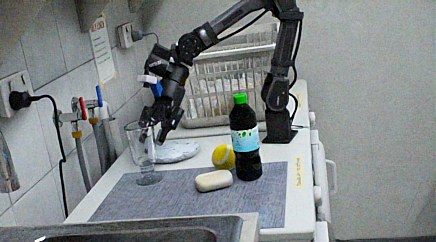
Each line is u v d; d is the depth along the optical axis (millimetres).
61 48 1463
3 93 1111
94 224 1033
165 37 2208
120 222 1025
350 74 2135
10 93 1132
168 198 1227
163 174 1373
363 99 2158
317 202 1279
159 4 2168
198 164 1408
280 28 1416
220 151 1304
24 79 1187
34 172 1264
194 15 2160
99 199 1282
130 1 2060
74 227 1036
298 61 2152
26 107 1139
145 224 1005
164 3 2164
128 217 1162
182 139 1628
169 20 2183
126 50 1979
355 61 2116
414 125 2158
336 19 2077
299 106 1778
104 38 1767
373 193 2278
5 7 1090
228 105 1705
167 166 1427
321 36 2106
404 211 2281
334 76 2148
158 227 986
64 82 1459
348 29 2081
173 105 1352
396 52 2080
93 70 1662
